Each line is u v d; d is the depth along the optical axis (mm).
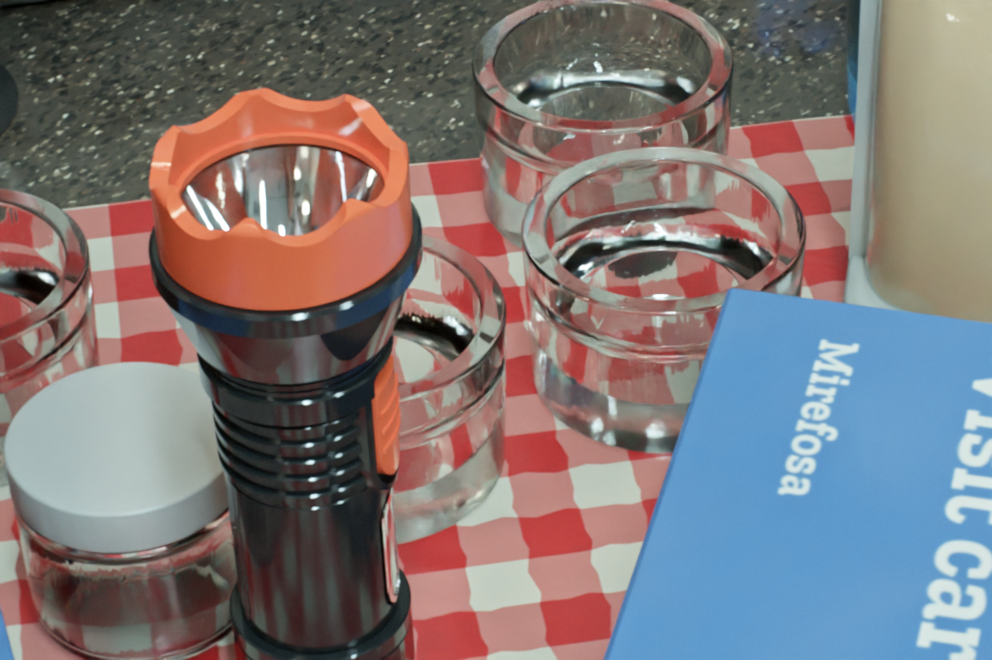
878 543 602
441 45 878
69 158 835
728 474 621
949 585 590
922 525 606
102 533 633
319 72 868
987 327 659
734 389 644
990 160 693
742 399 641
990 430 630
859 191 739
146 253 795
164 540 637
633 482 712
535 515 703
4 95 859
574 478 713
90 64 876
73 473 641
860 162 734
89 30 892
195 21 894
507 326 763
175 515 634
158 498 633
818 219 798
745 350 655
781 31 879
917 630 580
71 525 633
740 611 586
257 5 901
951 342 655
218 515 645
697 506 613
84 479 639
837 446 627
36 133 846
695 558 600
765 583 593
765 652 577
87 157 835
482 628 671
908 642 577
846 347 655
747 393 643
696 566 598
